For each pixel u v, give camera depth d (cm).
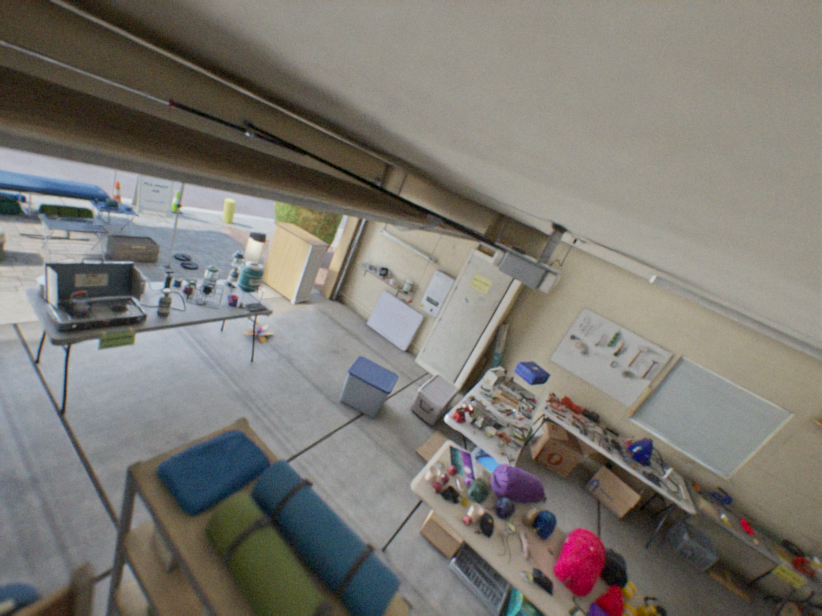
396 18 29.1
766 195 30.2
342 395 391.9
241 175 149.9
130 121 170.0
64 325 226.9
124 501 104.6
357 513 278.2
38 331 307.7
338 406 385.7
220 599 82.2
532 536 237.1
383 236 595.2
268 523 91.5
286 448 306.8
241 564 83.0
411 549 269.1
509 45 25.2
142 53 262.7
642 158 35.4
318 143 440.2
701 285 153.6
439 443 395.3
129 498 107.4
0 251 364.9
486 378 430.7
